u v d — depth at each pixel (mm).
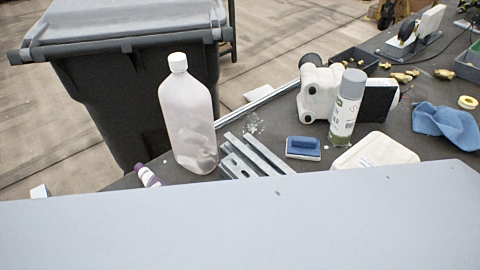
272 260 249
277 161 717
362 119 850
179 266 211
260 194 316
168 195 263
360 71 701
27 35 1054
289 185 353
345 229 324
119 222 222
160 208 248
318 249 282
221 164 701
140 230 223
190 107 601
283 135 848
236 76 2890
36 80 2922
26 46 997
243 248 247
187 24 1096
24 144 2224
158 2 1180
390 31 1360
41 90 2782
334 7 4226
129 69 1176
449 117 815
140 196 250
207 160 712
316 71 836
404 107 931
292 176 372
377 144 703
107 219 220
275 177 355
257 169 723
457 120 805
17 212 198
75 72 1139
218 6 1221
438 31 1346
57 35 1048
